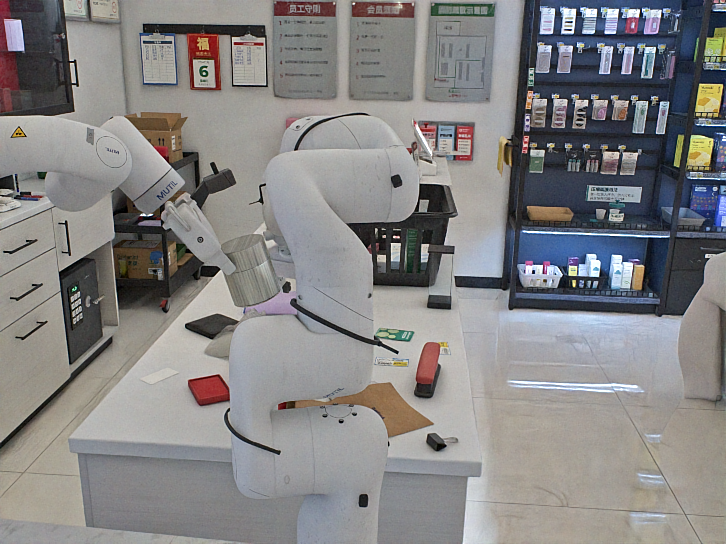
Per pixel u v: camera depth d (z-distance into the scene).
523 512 2.470
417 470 1.154
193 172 4.727
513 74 4.375
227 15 4.409
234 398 0.744
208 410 1.287
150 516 1.243
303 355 0.736
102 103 4.273
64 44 3.265
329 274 0.734
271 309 1.749
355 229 1.914
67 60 3.299
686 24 4.192
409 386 1.392
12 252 2.648
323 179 0.770
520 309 4.415
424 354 1.402
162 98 4.596
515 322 4.202
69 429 2.953
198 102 4.585
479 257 4.740
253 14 4.394
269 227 1.132
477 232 4.691
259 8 4.381
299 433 0.760
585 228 4.206
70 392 3.266
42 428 2.957
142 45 4.464
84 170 0.872
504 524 2.406
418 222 1.894
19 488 2.556
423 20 4.324
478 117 4.469
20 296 2.721
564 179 4.521
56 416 3.054
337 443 0.760
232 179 1.039
